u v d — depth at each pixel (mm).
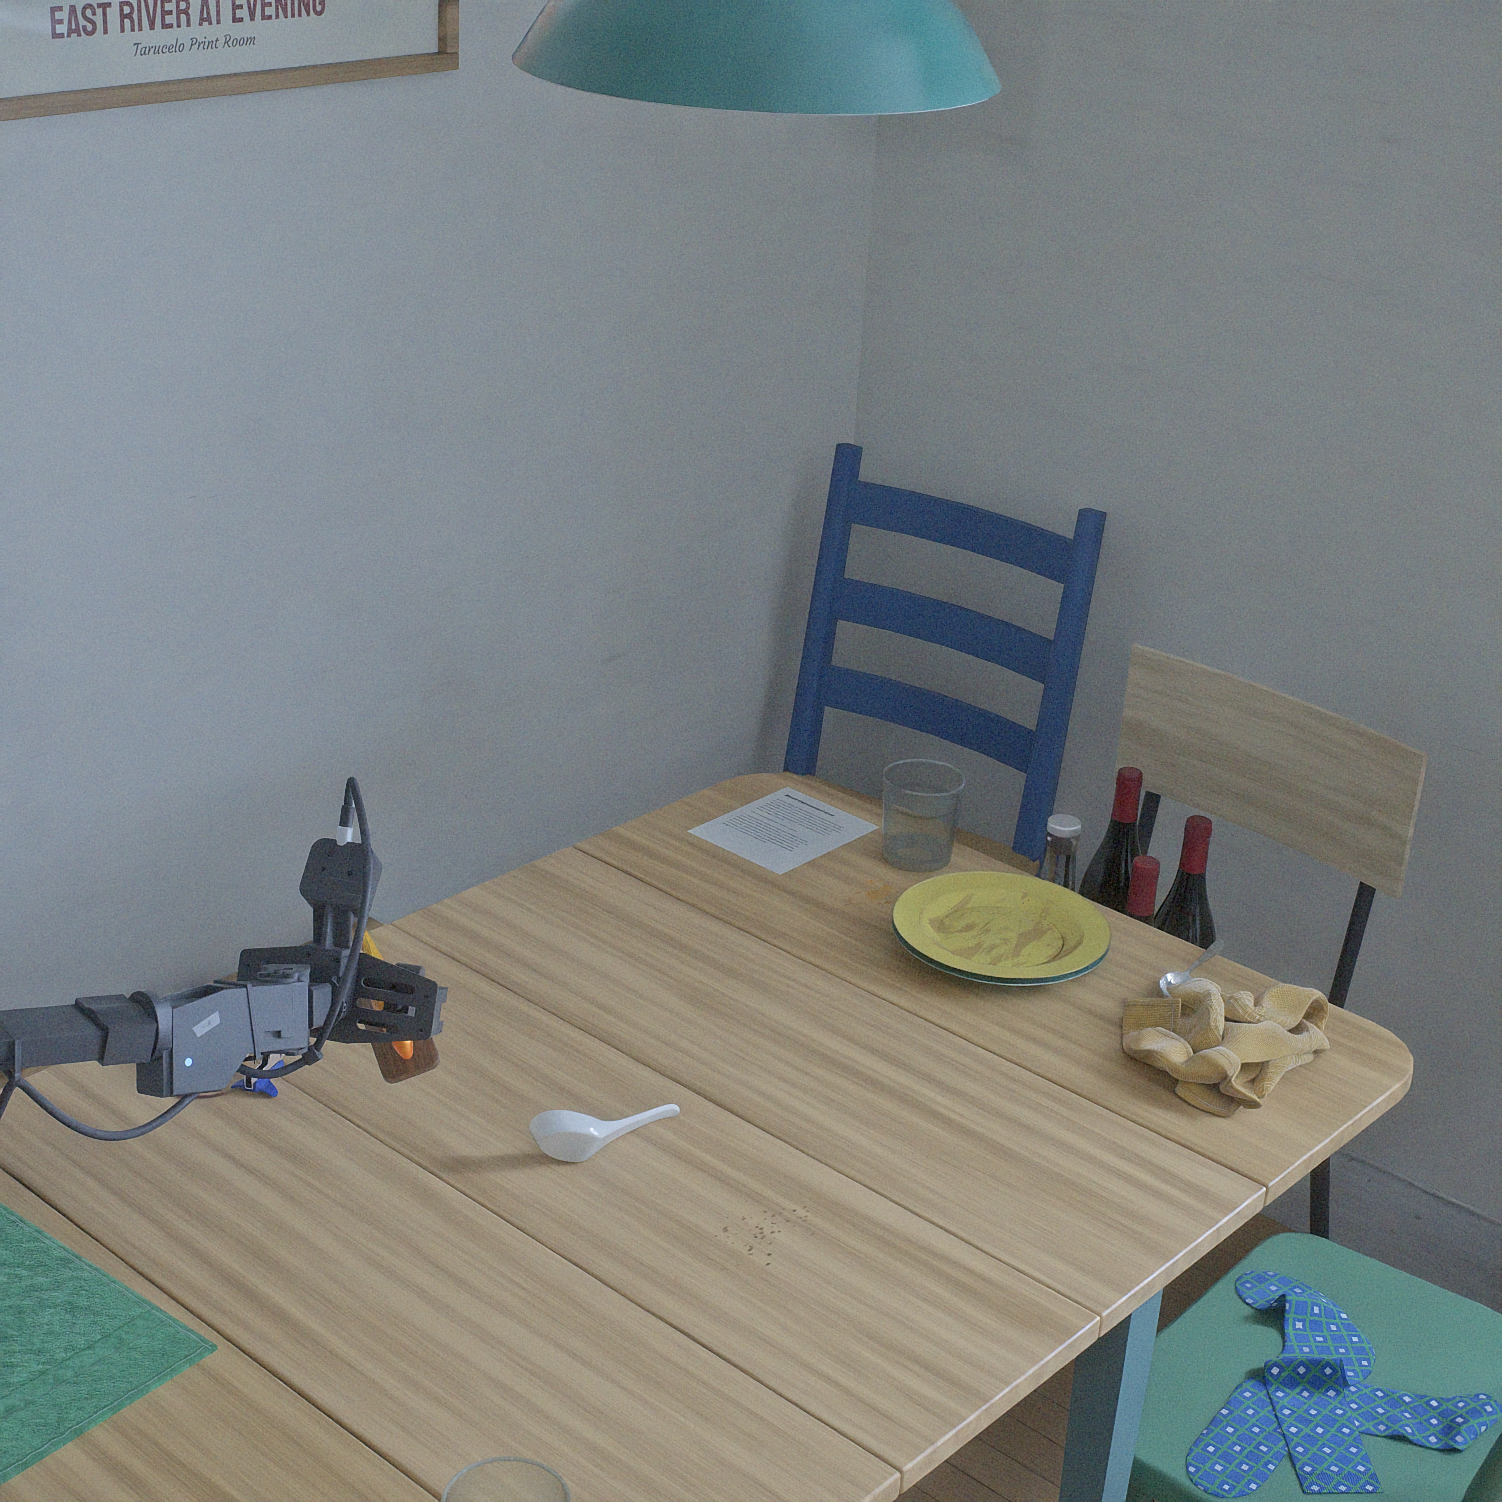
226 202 2366
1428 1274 3004
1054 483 3058
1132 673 2741
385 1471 1559
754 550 3179
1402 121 2603
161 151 2291
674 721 3169
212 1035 1543
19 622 2344
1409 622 2772
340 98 2430
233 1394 1618
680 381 2959
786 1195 1862
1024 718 3201
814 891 2319
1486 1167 2912
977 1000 2149
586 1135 1863
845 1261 1790
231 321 2418
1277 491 2841
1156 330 2890
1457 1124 2923
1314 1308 2221
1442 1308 2257
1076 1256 1812
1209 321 2837
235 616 2547
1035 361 3023
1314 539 2826
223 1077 1549
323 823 2745
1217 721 2689
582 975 2149
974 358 3087
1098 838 3174
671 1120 1947
